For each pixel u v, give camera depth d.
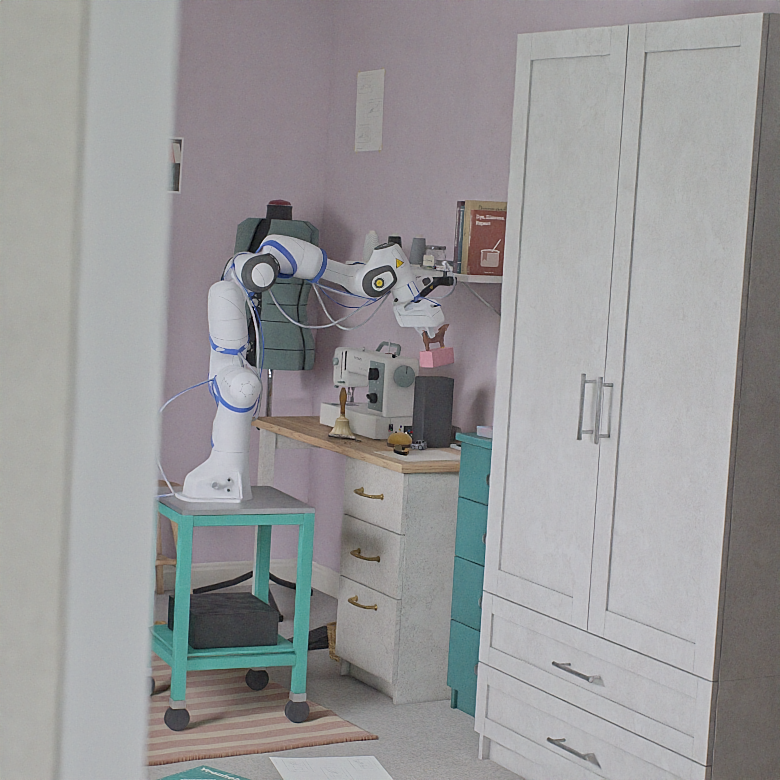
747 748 4.335
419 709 5.644
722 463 4.226
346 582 5.918
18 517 1.252
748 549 4.264
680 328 4.372
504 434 5.026
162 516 7.076
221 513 5.220
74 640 1.268
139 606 1.288
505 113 6.103
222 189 7.037
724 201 4.231
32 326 1.241
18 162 1.223
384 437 6.065
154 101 1.249
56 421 1.257
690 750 4.329
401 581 5.635
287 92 7.120
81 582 1.265
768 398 4.239
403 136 6.696
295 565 7.364
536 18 5.942
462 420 6.343
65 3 1.226
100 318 1.249
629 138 4.532
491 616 5.087
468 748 5.271
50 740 1.283
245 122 7.050
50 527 1.264
